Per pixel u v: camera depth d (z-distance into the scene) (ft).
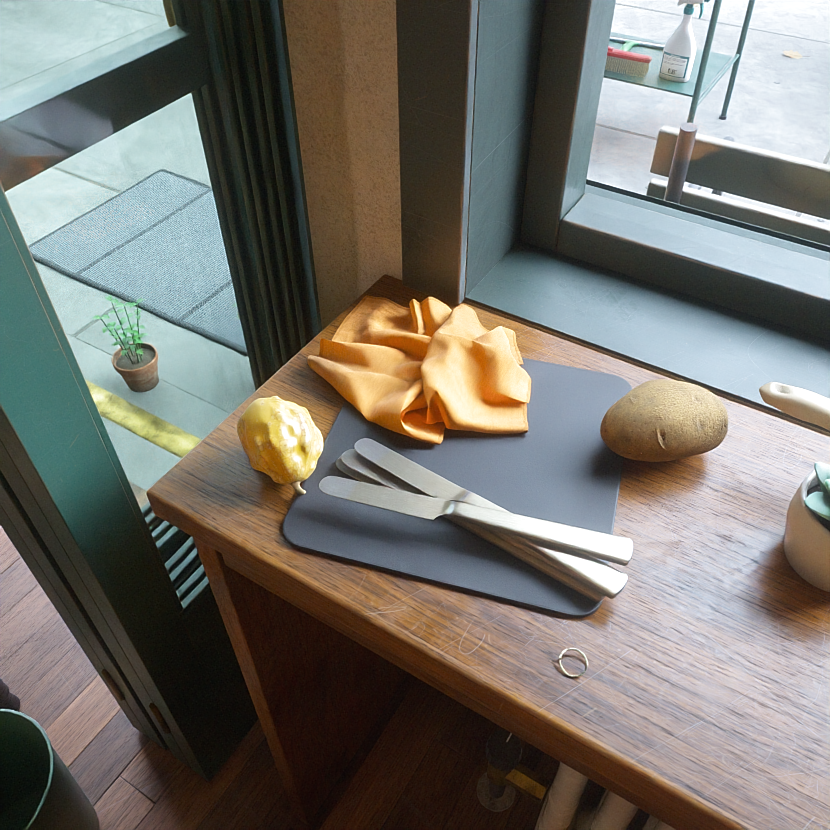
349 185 2.600
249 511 2.018
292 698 3.195
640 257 2.648
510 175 2.573
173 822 4.072
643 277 2.691
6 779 3.991
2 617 4.922
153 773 4.246
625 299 2.619
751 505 2.022
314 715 3.501
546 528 1.857
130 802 4.145
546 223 2.766
